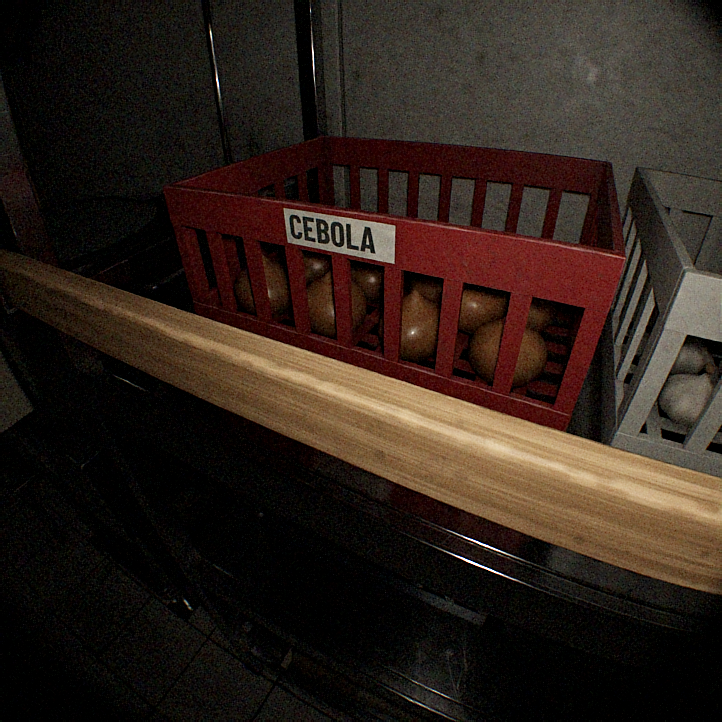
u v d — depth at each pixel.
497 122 0.550
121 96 0.853
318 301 0.408
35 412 0.708
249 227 0.358
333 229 0.317
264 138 0.739
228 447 0.301
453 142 0.592
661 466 0.127
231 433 0.345
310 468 0.314
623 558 0.135
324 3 0.570
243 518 0.695
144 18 0.722
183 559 0.582
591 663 0.468
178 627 0.994
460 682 0.483
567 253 0.245
